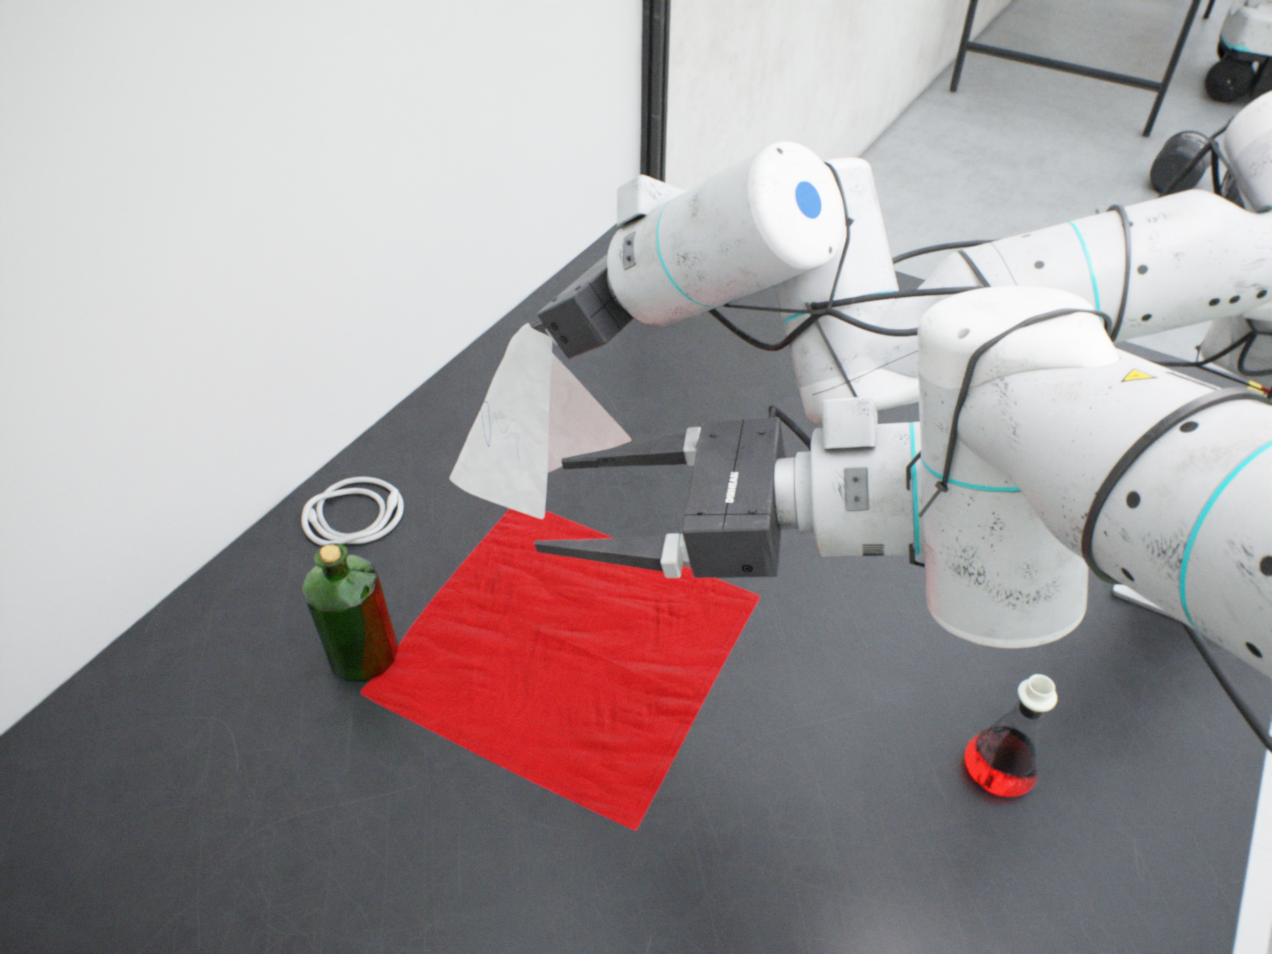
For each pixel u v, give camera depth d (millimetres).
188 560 1332
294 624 1289
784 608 1314
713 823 1098
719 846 1079
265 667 1241
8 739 1165
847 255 801
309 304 1351
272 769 1141
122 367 1129
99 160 1011
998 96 4351
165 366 1181
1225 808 1112
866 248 805
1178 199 758
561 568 1360
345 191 1331
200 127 1100
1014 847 1079
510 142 1610
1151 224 749
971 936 1011
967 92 4378
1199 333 3096
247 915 1021
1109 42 4821
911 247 3444
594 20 1686
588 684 1226
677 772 1142
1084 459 469
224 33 1082
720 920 1022
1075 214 3618
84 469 1135
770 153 728
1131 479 443
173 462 1246
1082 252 758
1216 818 1104
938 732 1181
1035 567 587
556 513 1435
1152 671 1245
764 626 1293
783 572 1358
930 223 3562
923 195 3708
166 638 1272
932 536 623
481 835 1086
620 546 747
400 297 1515
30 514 1095
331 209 1321
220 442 1303
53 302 1026
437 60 1390
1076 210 3639
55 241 1003
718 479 749
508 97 1561
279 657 1252
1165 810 1111
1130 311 759
